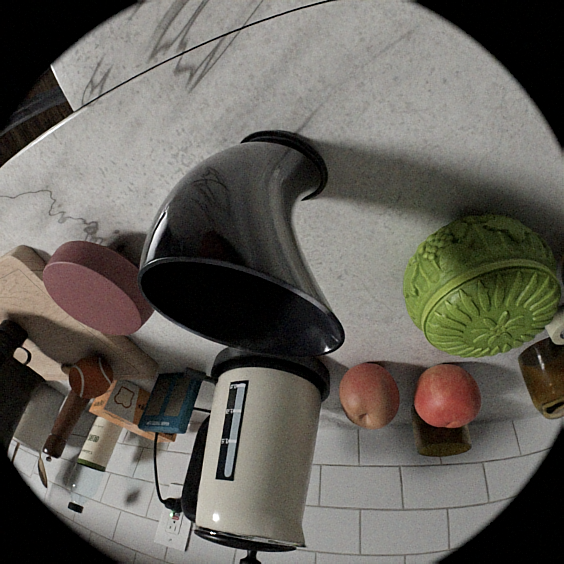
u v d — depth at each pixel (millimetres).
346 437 543
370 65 147
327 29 136
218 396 354
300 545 237
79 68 159
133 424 514
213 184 110
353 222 223
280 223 110
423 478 449
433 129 166
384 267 252
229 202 103
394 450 498
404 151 179
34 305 343
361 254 245
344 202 212
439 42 130
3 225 273
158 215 104
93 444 554
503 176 178
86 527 526
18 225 271
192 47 150
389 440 514
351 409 329
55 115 1016
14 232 279
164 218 99
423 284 201
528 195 183
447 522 386
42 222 264
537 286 154
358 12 127
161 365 459
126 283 239
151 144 197
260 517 250
